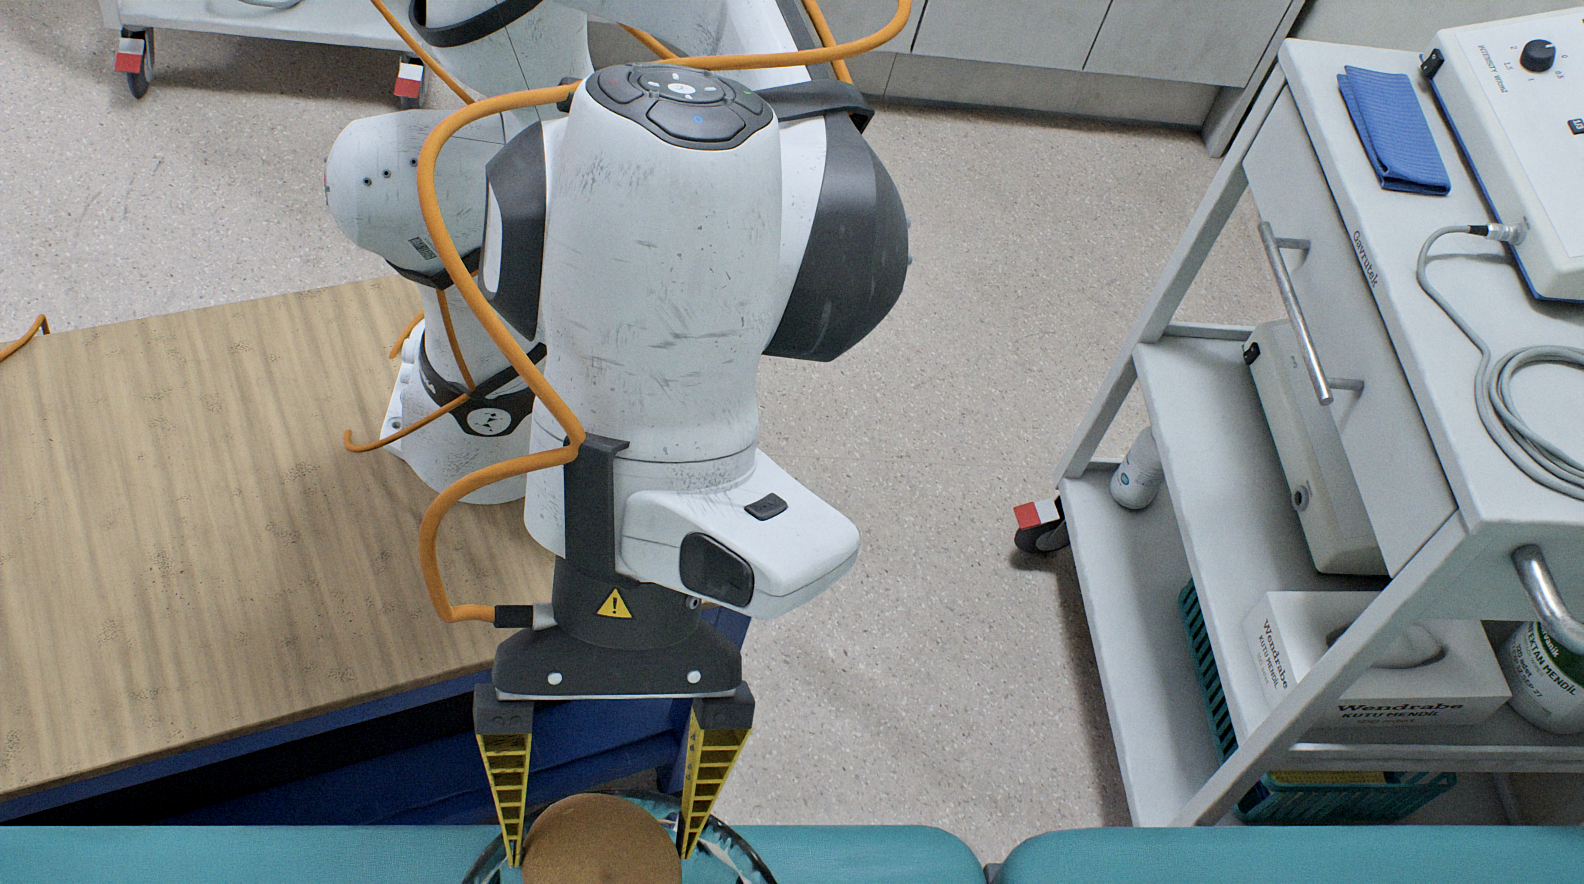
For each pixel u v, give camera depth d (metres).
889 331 2.259
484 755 0.638
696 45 0.775
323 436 1.432
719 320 0.562
